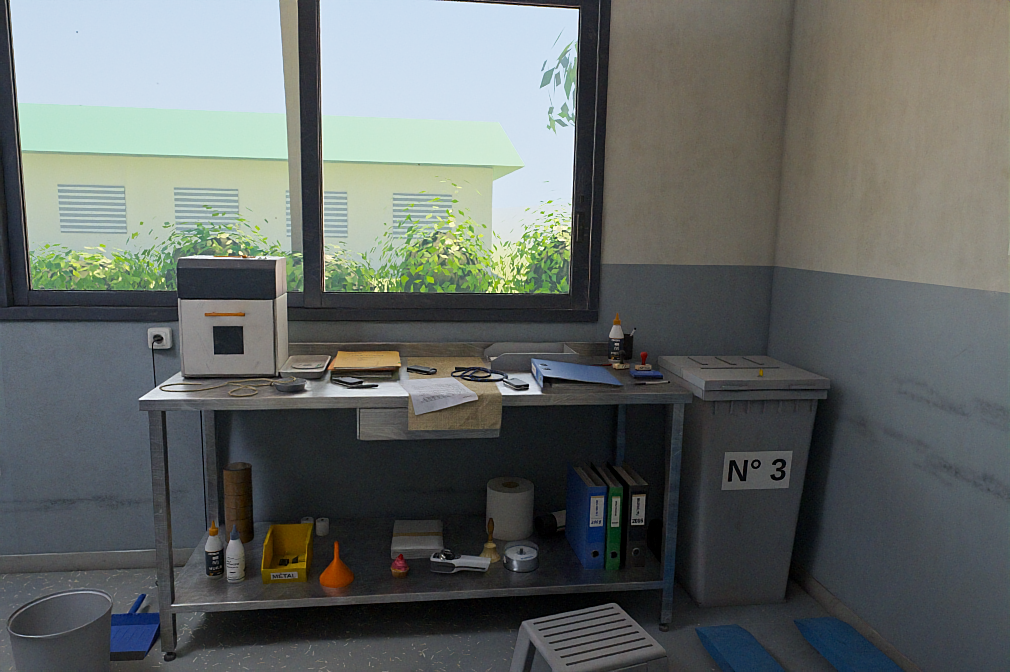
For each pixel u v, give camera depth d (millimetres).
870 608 2534
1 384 2829
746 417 2644
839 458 2713
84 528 2956
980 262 2053
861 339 2583
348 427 3042
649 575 2619
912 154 2326
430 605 2762
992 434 2010
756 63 3044
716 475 2676
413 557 2711
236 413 2970
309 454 3037
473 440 3125
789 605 2817
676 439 2503
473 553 2765
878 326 2491
